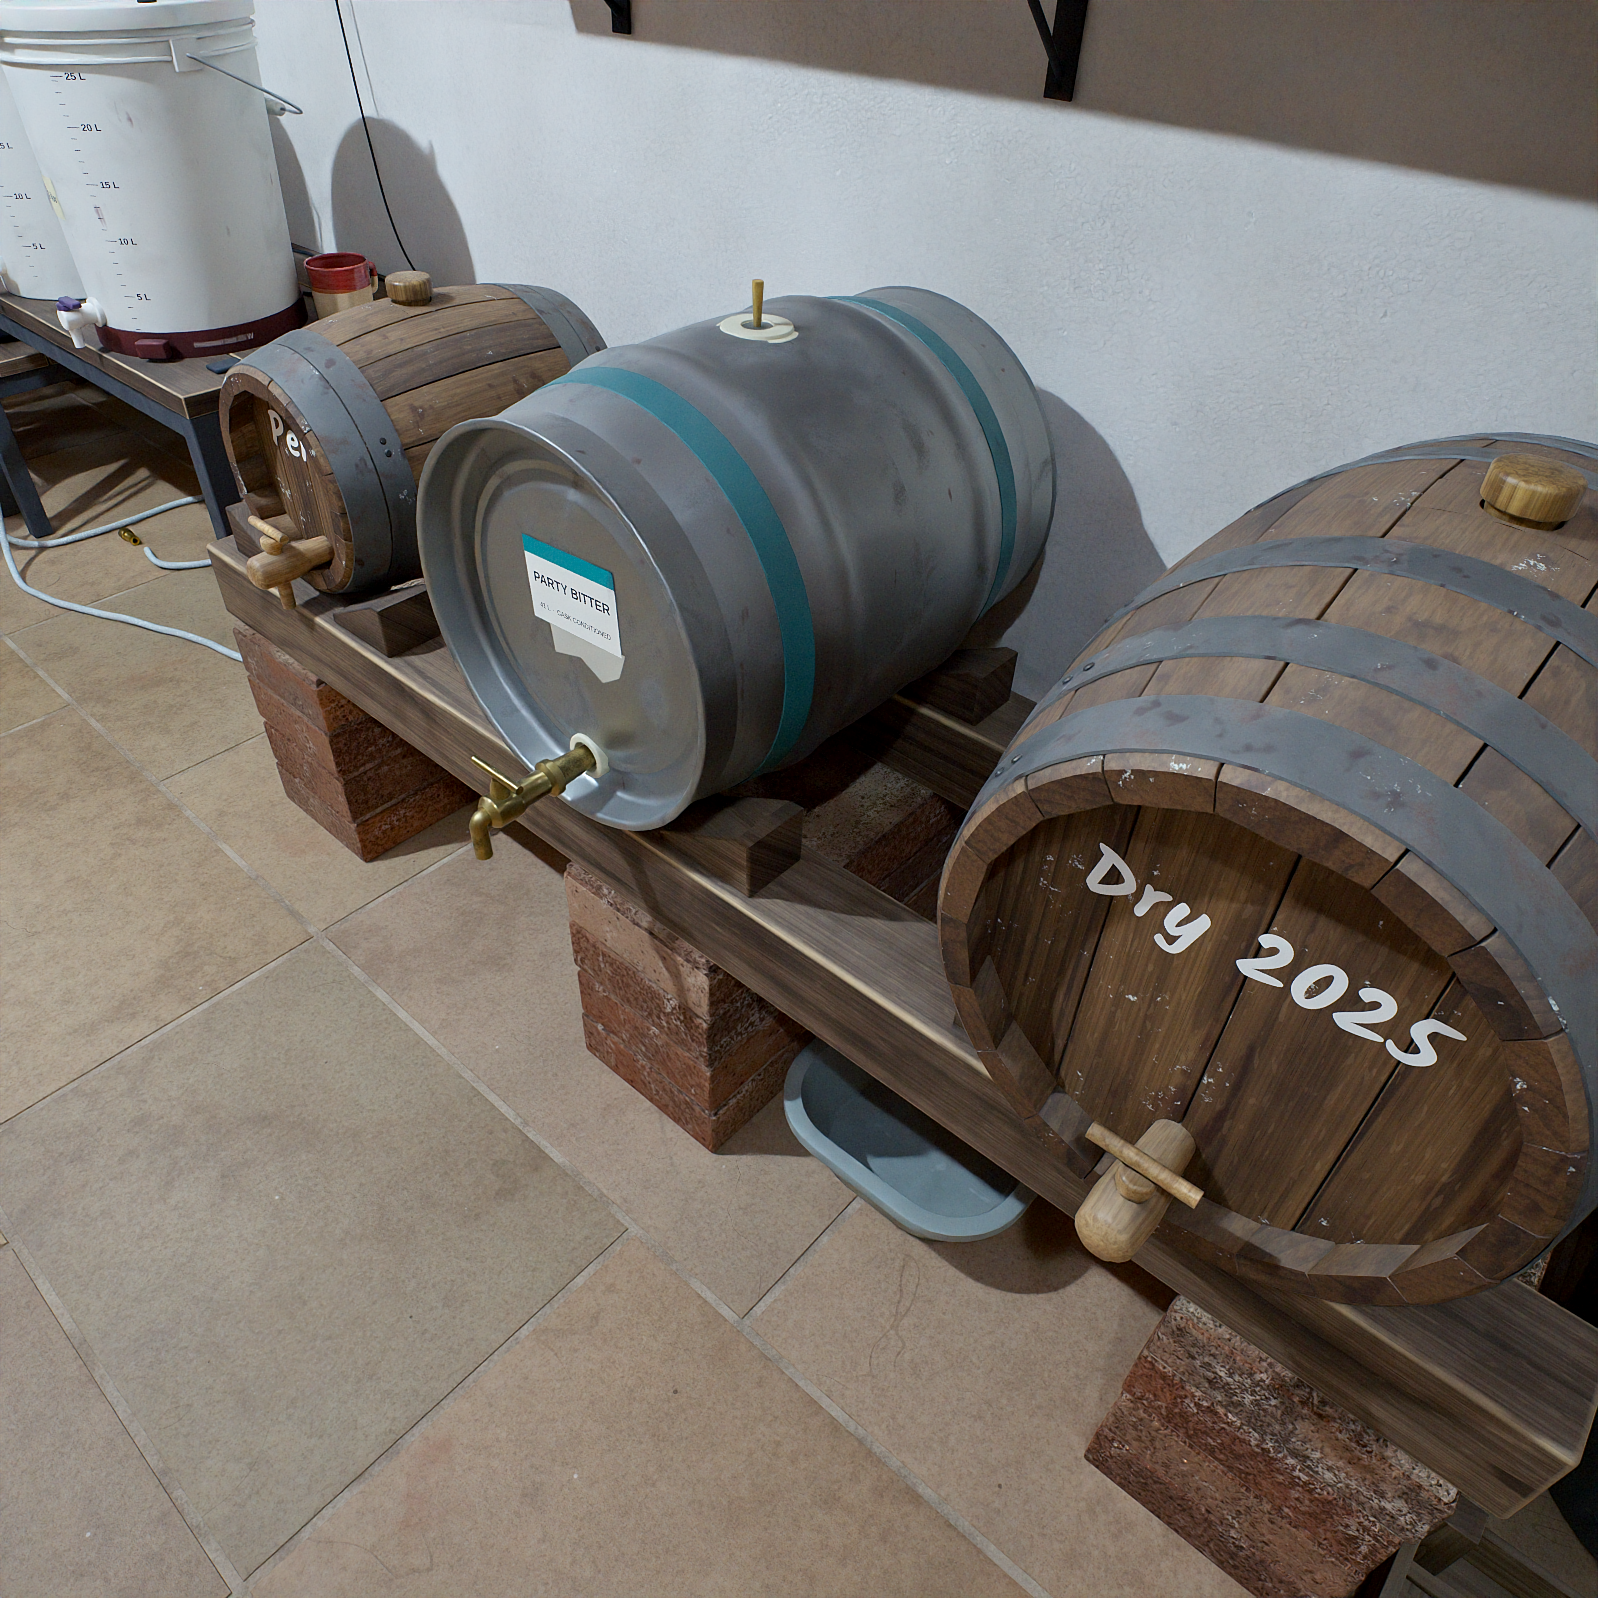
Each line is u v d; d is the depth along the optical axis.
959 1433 1.009
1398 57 0.819
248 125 1.407
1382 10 0.811
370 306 1.218
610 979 1.178
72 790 1.648
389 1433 0.993
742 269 1.334
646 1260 1.127
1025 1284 1.119
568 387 0.855
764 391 0.857
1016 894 0.681
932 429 0.933
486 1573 0.912
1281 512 0.693
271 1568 0.911
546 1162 1.208
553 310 1.308
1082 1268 1.134
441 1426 0.999
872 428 0.891
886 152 1.137
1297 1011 0.581
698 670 0.793
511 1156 1.212
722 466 0.812
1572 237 0.801
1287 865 0.543
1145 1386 0.870
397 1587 0.902
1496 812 0.478
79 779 1.668
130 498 2.380
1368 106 0.847
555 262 1.547
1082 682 0.628
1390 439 0.951
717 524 0.801
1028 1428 1.014
